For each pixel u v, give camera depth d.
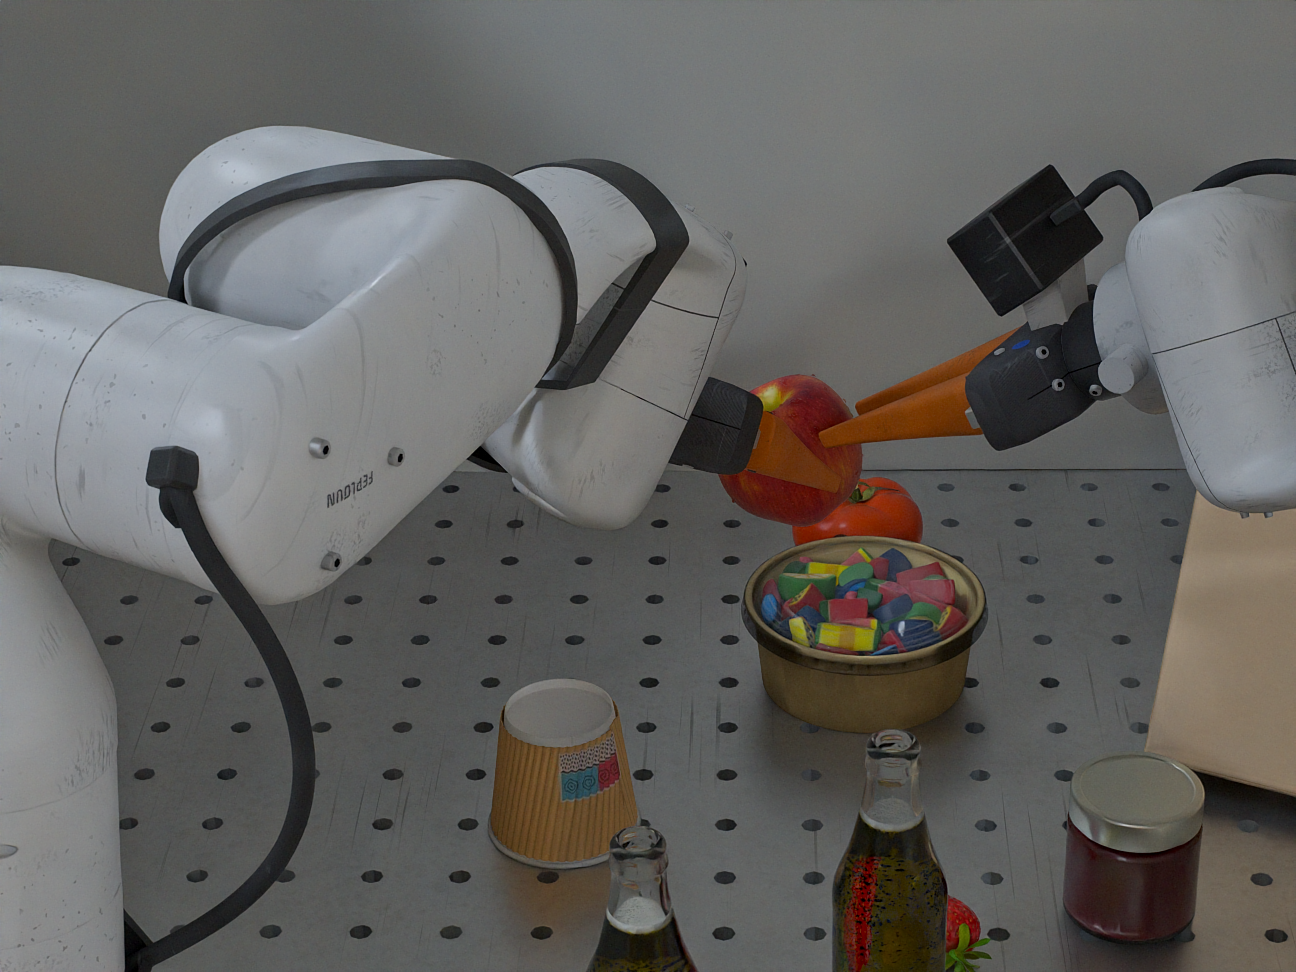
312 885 1.591
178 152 1.908
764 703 1.745
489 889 1.584
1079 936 1.533
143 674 1.792
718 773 1.681
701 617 1.836
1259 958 1.513
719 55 1.859
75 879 0.890
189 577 0.857
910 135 1.882
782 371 1.972
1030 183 1.349
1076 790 1.511
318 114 1.891
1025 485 1.983
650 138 1.890
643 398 1.178
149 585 1.890
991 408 1.338
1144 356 1.300
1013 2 1.834
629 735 1.717
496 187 0.925
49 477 0.859
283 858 0.900
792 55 1.858
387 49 1.866
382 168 0.927
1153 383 1.308
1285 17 1.832
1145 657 1.781
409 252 0.888
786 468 1.392
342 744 1.716
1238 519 1.623
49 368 0.859
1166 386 1.216
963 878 1.582
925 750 1.695
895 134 1.882
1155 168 1.887
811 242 1.923
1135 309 1.301
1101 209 1.903
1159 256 1.195
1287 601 1.612
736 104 1.876
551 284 0.940
